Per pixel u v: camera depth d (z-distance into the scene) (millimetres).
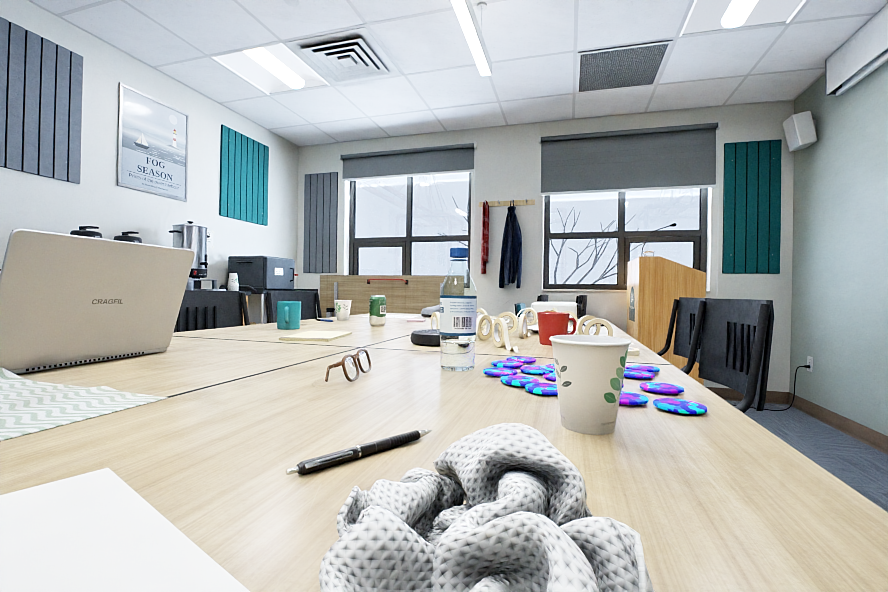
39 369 652
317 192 4556
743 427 430
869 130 2453
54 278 630
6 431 378
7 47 2165
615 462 338
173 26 2504
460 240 4233
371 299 1625
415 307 3897
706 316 1386
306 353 900
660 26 2448
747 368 1136
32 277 601
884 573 200
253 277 3543
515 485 199
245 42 2672
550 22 2438
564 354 411
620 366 402
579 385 403
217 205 3576
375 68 2940
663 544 226
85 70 2554
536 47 2694
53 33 2381
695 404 489
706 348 1374
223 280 3656
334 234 4497
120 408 460
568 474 207
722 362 1293
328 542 225
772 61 2778
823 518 252
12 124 2199
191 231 2987
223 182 3612
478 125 3987
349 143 4462
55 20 2388
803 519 251
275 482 294
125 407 464
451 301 709
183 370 689
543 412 479
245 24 2487
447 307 712
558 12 2348
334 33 2567
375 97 3434
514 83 3169
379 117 3833
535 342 1164
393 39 2632
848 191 2646
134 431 391
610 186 3704
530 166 3919
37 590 180
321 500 270
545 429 419
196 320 1742
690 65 2861
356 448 337
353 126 4051
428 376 675
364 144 4411
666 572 203
